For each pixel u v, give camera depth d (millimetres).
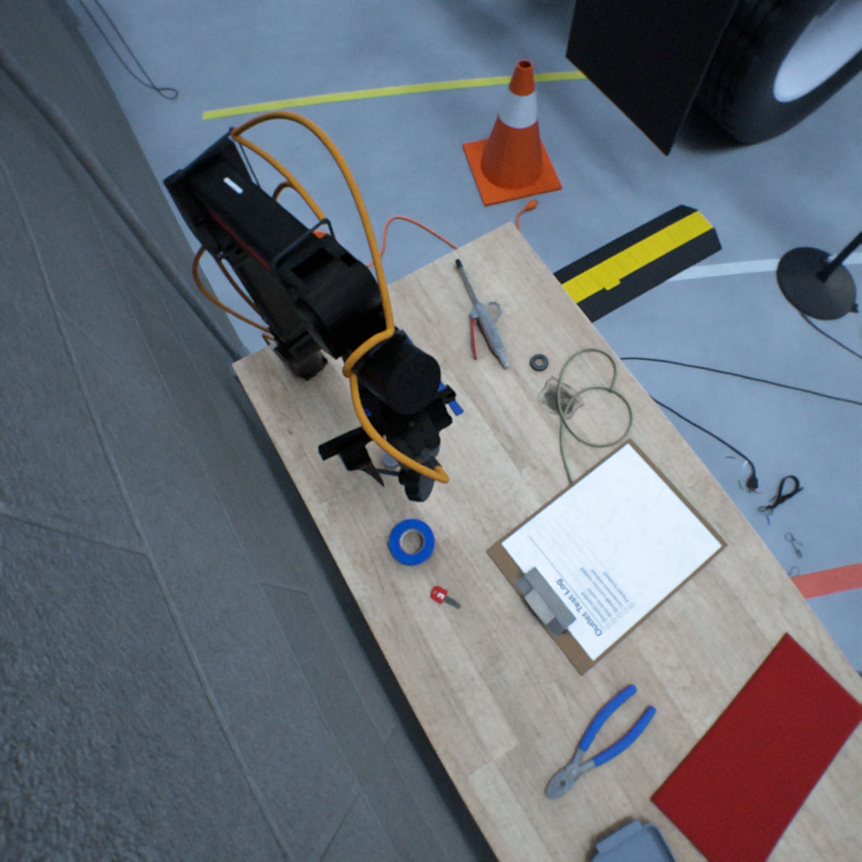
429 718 807
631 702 812
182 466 497
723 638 840
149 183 1787
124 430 406
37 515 239
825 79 2144
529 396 976
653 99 1836
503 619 852
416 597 863
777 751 782
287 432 956
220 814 245
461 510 908
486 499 914
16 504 228
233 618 412
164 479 433
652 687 818
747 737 789
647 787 772
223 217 544
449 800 856
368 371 512
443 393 642
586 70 2043
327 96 2387
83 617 232
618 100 1985
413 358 493
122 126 1889
